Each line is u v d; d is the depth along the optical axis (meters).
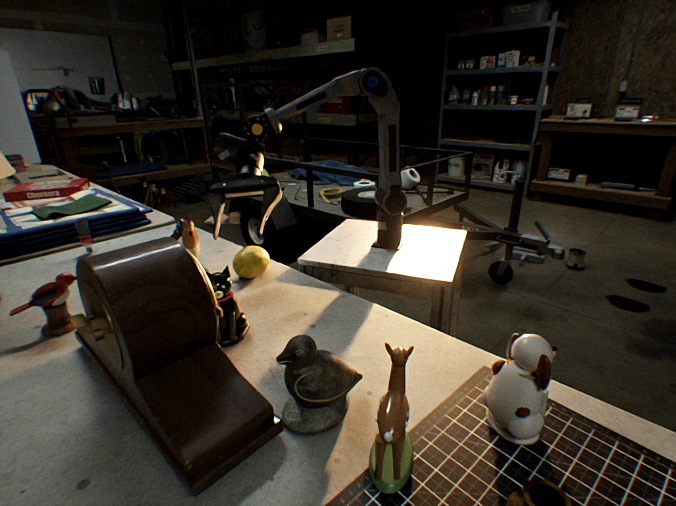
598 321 2.044
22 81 6.257
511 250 2.340
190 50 5.026
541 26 3.858
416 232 1.126
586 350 1.820
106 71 7.049
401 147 3.247
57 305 0.700
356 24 4.568
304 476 0.436
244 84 3.345
